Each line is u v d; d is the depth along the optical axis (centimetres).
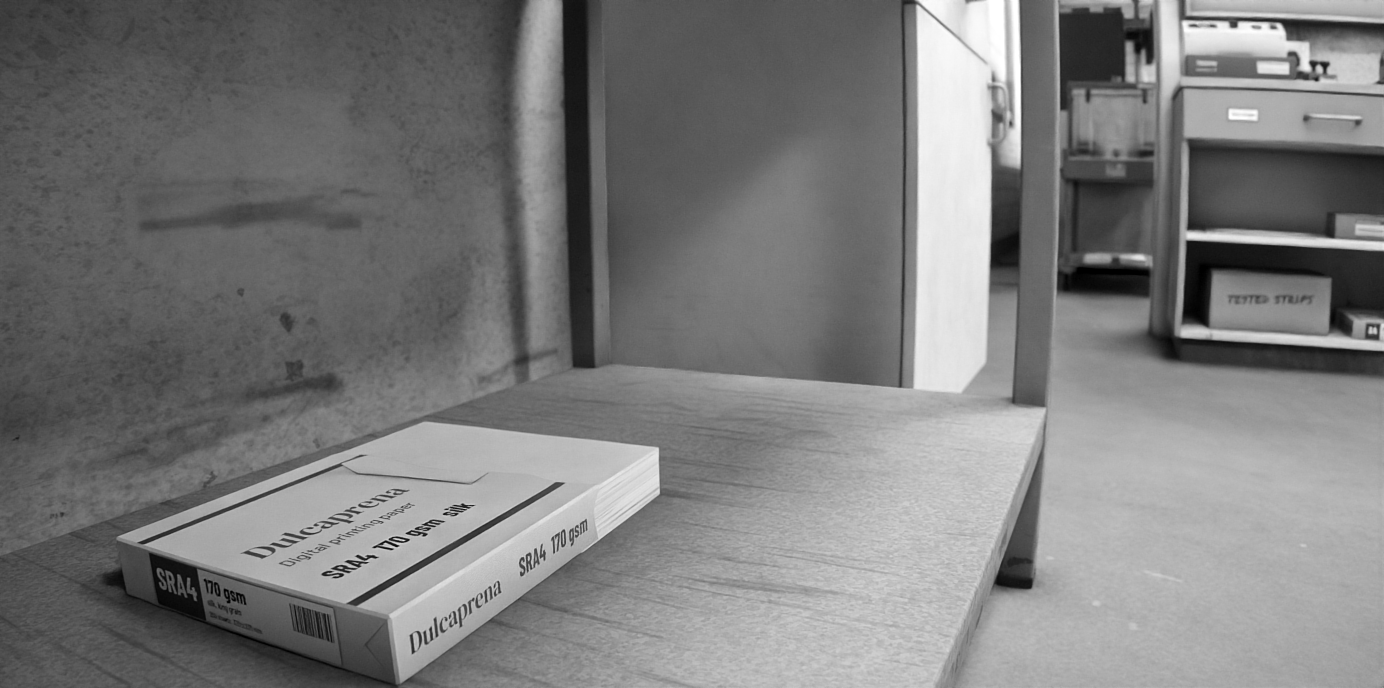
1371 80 223.8
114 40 69.6
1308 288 213.1
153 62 73.5
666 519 66.4
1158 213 261.7
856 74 115.2
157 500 77.3
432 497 59.6
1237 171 245.0
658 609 51.9
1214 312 224.9
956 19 136.6
